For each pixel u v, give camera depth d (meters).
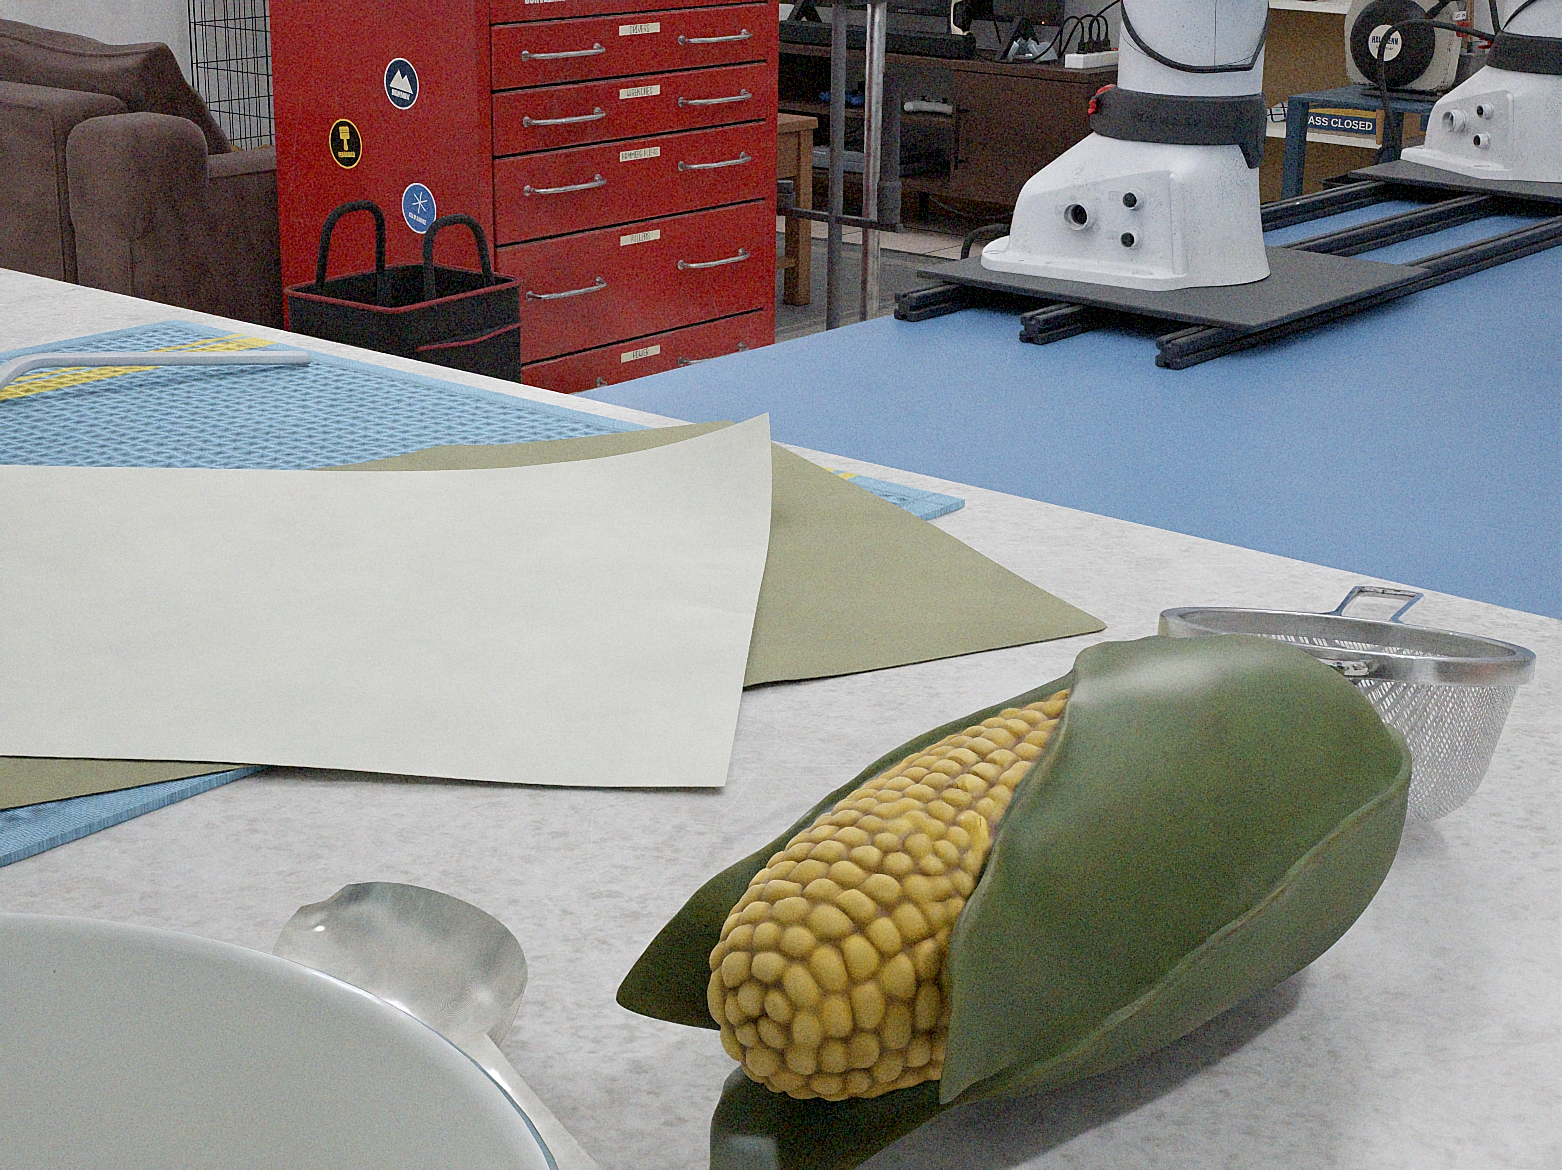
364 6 3.446
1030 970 0.322
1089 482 1.357
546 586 0.582
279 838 0.450
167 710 0.501
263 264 3.738
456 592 0.579
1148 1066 0.373
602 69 3.526
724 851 0.447
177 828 0.453
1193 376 1.613
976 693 0.529
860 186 6.763
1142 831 0.338
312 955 0.390
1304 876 0.356
